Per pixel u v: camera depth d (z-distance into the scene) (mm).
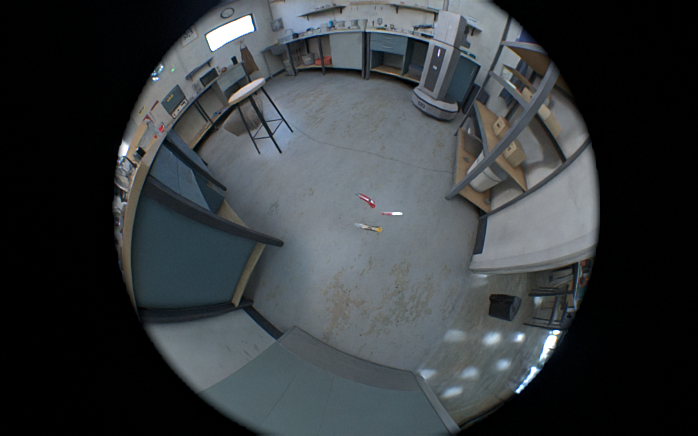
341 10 711
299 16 743
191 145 1204
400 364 527
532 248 278
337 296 732
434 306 680
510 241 461
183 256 215
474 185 784
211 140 1412
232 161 1142
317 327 654
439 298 696
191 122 1038
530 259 264
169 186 142
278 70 2150
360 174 1013
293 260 807
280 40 1384
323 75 1850
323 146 1122
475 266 681
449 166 1046
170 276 137
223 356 162
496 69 578
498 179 579
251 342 374
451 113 1133
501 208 618
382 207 922
